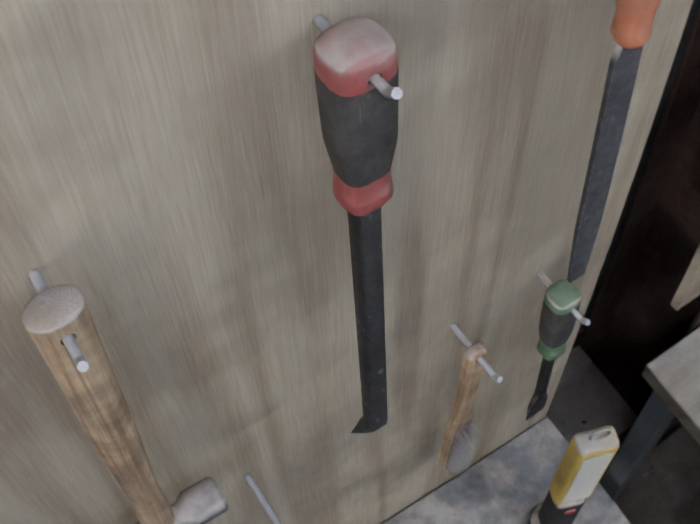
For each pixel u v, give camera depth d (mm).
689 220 1589
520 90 663
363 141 502
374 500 1182
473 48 595
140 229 544
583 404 1932
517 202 790
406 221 709
